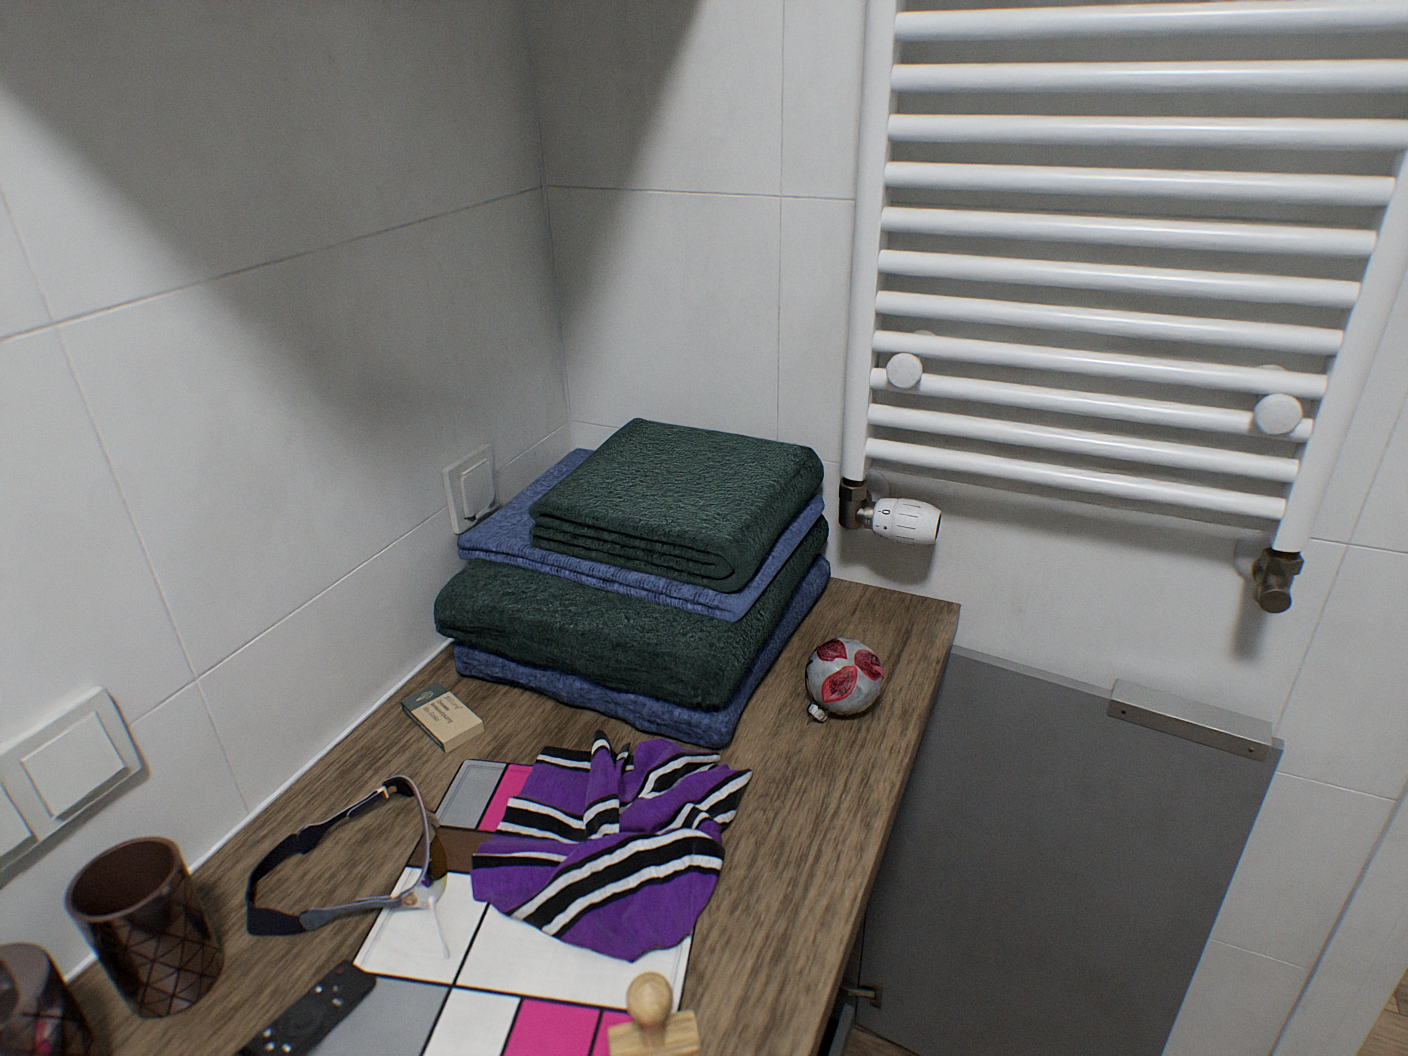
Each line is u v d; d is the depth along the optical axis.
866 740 0.886
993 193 0.864
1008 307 0.836
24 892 0.642
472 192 0.946
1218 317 0.835
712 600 0.874
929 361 0.968
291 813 0.823
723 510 0.907
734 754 0.874
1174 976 1.147
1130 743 1.028
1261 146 0.701
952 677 1.113
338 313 0.810
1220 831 1.019
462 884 0.747
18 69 0.546
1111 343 0.884
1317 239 0.712
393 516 0.925
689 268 1.033
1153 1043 1.217
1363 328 0.724
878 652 1.009
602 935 0.686
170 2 0.623
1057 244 0.862
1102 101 0.793
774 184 0.947
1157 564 0.969
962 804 1.198
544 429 1.157
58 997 0.565
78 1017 0.586
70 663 0.643
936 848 1.260
